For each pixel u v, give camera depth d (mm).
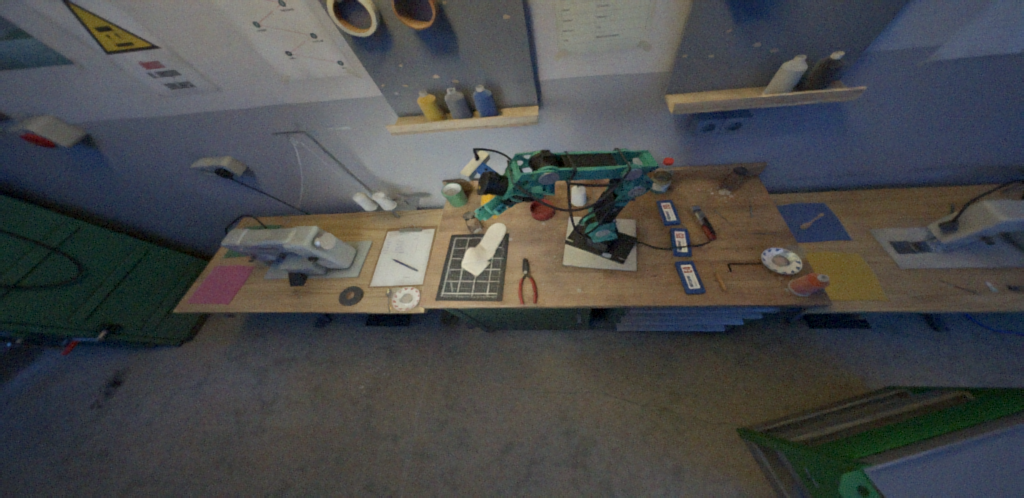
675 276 973
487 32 707
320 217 1487
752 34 697
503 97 869
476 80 822
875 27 678
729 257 990
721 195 1141
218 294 1282
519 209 1218
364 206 1249
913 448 762
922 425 874
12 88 914
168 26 739
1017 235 999
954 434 776
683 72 786
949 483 734
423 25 659
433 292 1043
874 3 635
